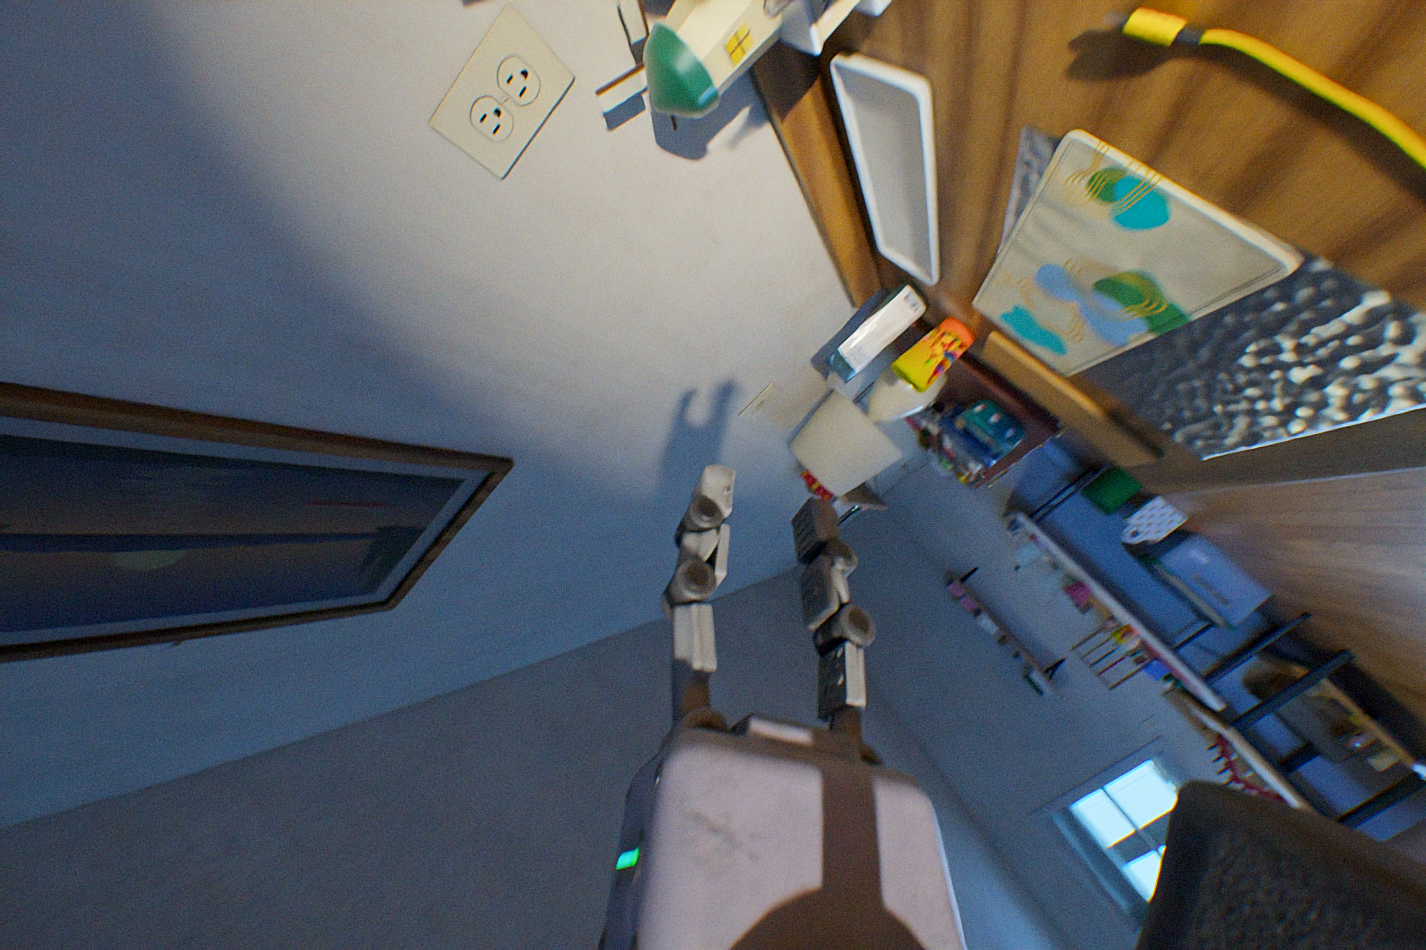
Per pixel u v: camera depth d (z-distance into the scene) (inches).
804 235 26.90
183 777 30.68
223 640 23.22
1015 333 22.79
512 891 40.52
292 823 33.37
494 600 39.43
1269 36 6.45
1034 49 10.09
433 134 13.08
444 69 12.10
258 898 29.05
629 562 52.95
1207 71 7.59
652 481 40.10
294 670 29.32
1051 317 18.80
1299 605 83.31
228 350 13.90
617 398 28.18
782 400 43.56
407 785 41.01
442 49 11.76
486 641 45.54
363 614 28.12
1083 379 20.92
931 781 121.96
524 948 37.80
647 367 27.63
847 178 23.71
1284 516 67.20
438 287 16.62
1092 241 13.41
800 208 24.93
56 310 10.63
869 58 15.01
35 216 9.27
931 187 17.91
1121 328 15.52
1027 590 129.73
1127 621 97.02
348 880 33.26
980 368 33.95
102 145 9.23
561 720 58.00
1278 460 13.87
